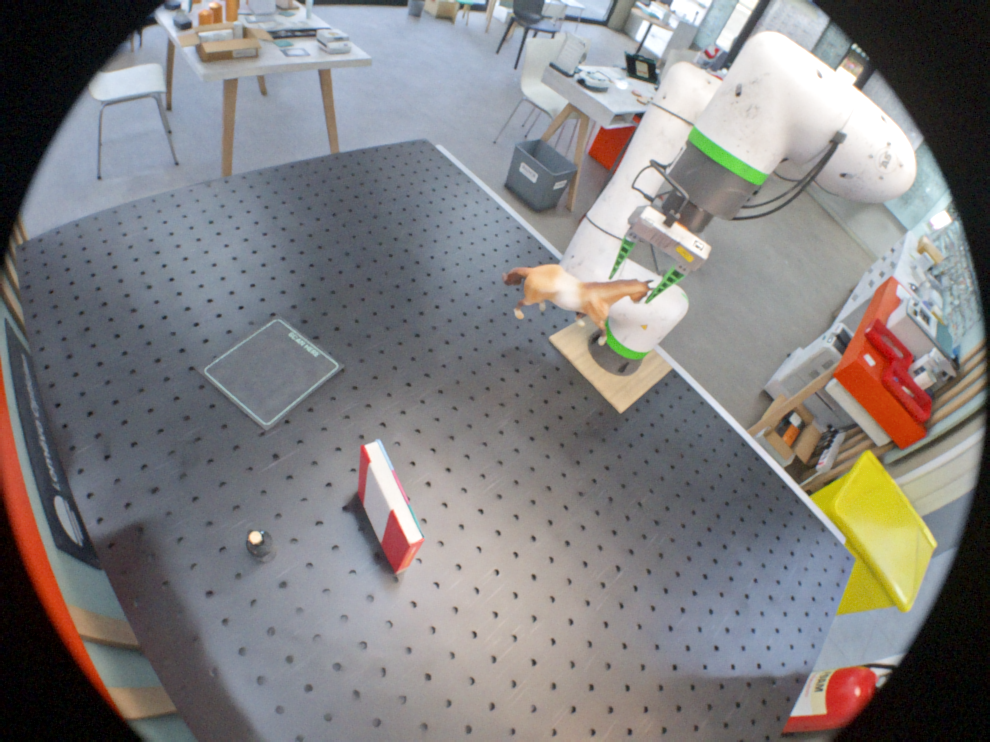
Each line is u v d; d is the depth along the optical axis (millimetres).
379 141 2874
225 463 740
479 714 637
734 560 919
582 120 2634
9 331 894
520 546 810
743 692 757
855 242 4680
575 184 2892
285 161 2491
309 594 668
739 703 744
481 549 787
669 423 1088
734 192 455
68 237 890
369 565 719
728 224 3710
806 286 3530
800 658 825
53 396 700
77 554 776
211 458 738
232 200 1097
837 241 4459
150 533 642
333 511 751
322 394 868
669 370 1186
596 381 1084
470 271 1194
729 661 787
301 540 710
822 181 436
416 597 712
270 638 617
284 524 716
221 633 600
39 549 583
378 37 3989
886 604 1251
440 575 742
